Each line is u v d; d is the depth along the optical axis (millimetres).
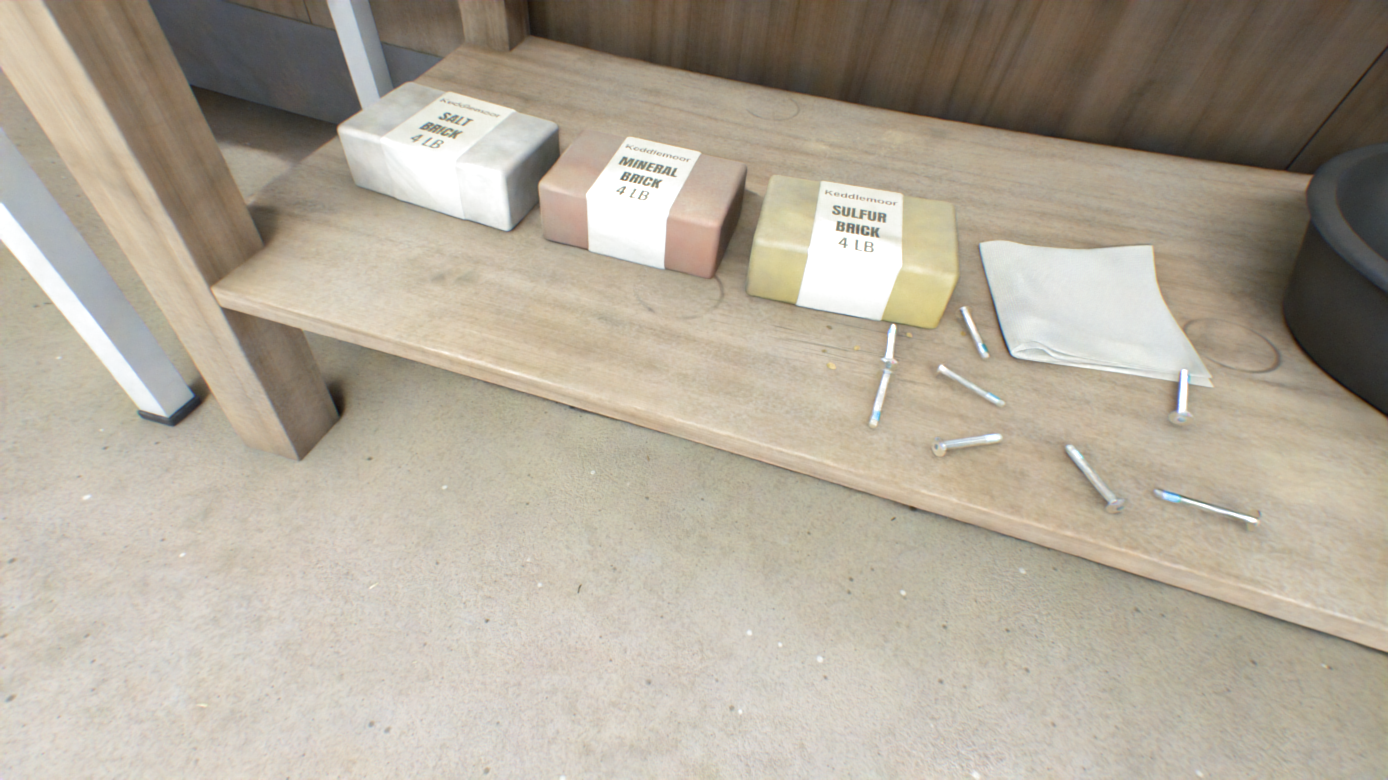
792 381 545
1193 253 692
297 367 686
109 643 603
